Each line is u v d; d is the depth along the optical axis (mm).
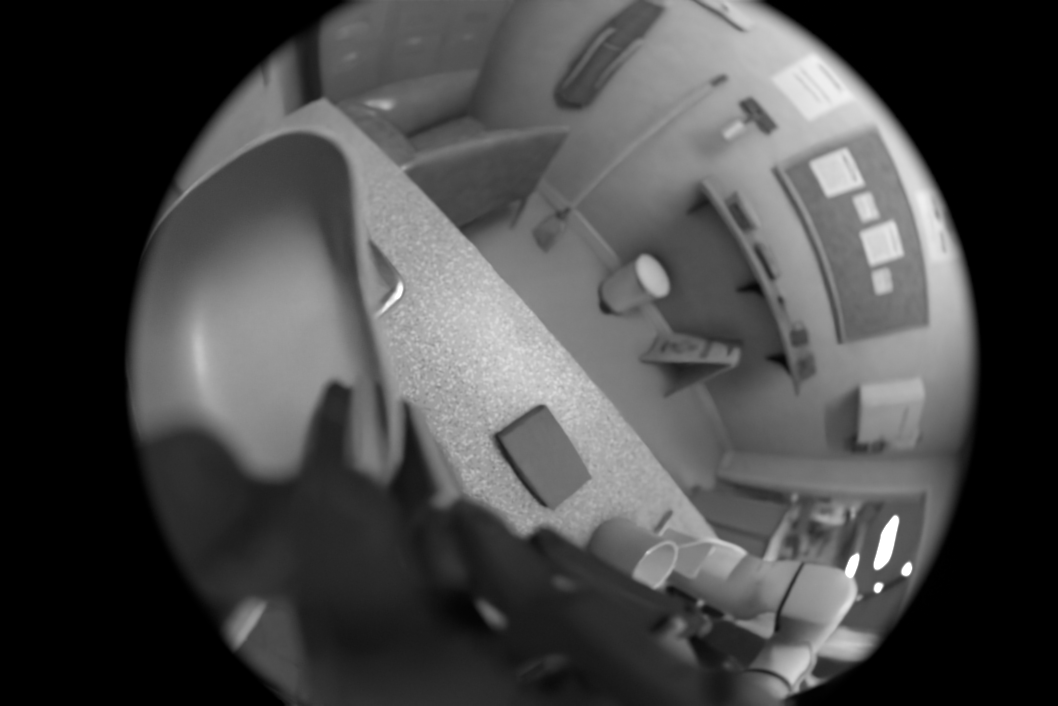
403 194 223
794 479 1168
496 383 256
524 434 242
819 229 466
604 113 721
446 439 228
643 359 1503
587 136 883
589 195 1196
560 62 530
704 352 1224
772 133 343
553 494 247
